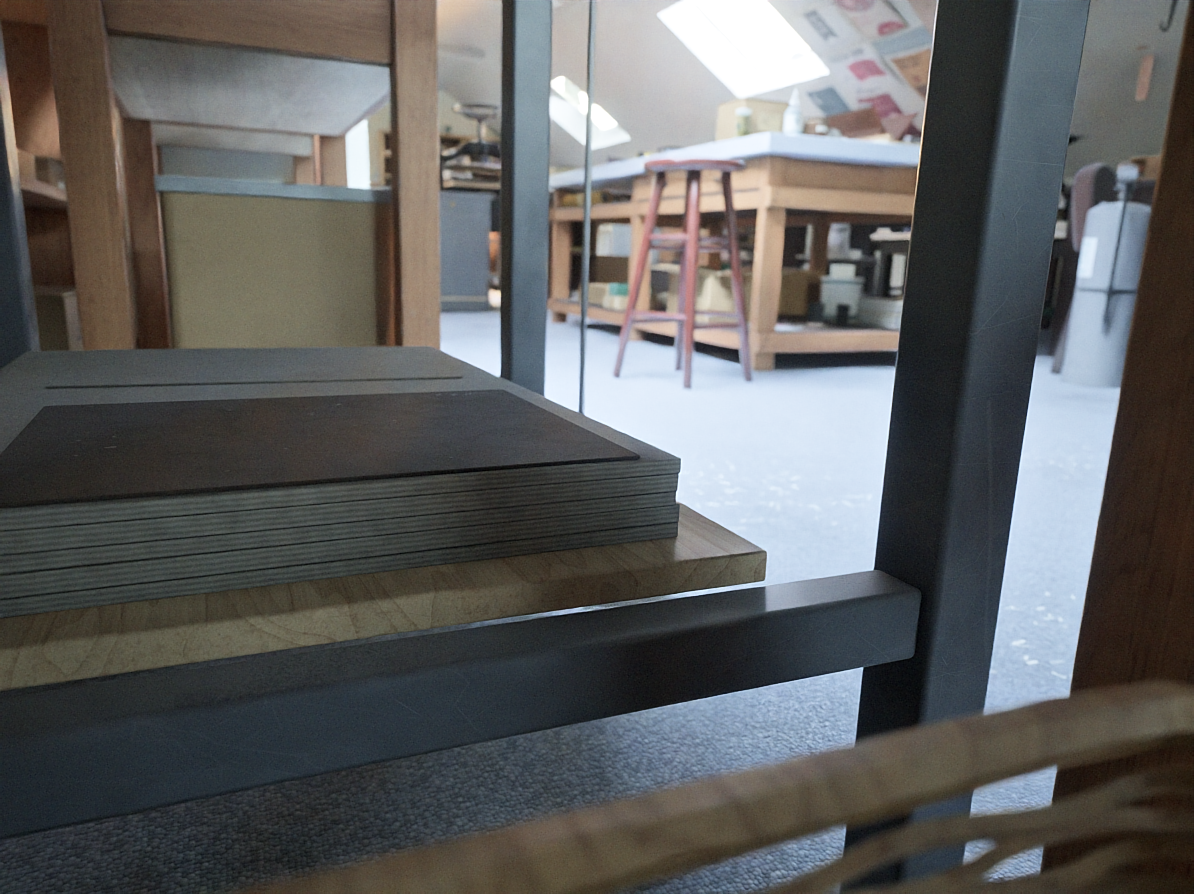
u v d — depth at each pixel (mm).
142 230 2118
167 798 322
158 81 1568
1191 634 271
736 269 2808
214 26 1236
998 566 462
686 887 572
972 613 462
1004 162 403
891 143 3128
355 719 344
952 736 147
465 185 6035
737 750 731
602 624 399
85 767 308
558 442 481
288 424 507
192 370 707
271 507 380
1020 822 154
